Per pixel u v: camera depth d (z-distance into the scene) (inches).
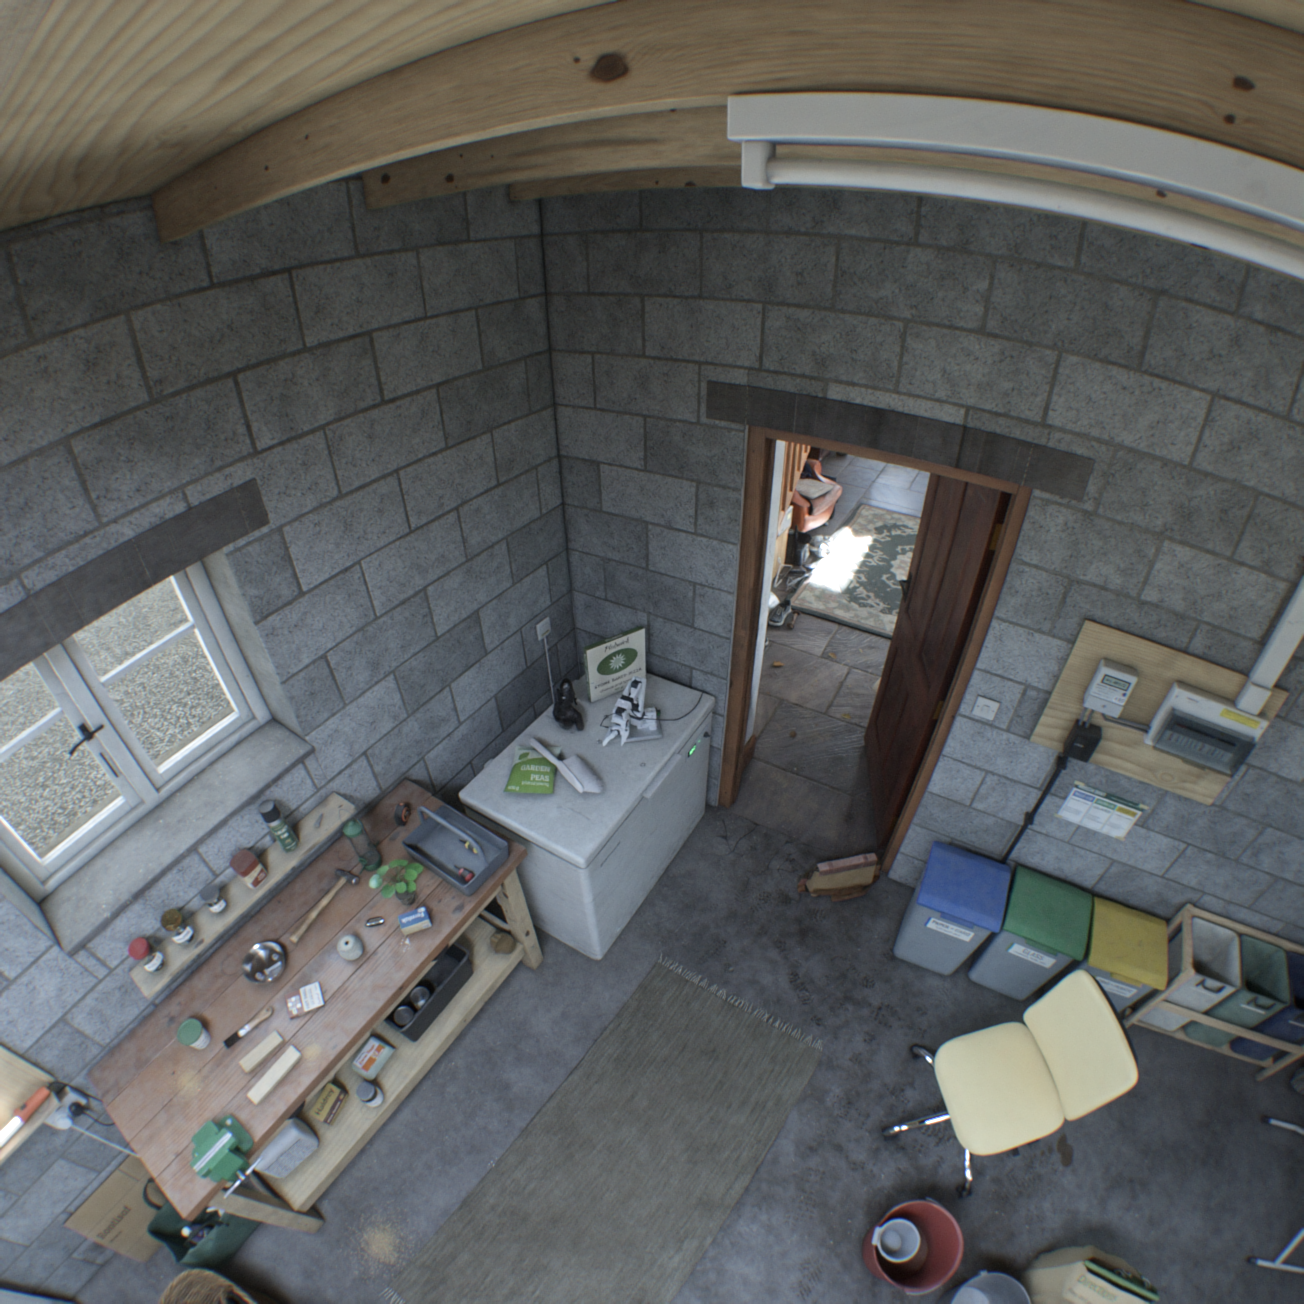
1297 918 70.22
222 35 13.92
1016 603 75.32
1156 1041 83.81
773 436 82.14
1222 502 54.01
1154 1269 54.76
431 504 82.02
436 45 20.61
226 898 68.16
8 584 39.96
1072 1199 66.85
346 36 17.40
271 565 64.08
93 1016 54.92
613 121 40.12
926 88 15.06
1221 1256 52.48
